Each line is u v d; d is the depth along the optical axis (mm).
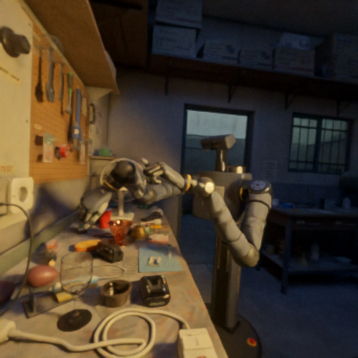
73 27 800
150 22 2226
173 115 2321
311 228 2042
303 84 2258
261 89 2481
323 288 2175
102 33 1624
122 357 351
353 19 2261
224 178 1017
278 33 2479
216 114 6935
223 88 2402
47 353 357
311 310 1797
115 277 615
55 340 375
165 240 947
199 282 2153
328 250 2763
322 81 2214
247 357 1013
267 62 2073
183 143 2413
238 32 2396
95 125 1702
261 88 2472
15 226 700
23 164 550
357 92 2418
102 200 644
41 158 806
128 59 1986
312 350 1376
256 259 702
